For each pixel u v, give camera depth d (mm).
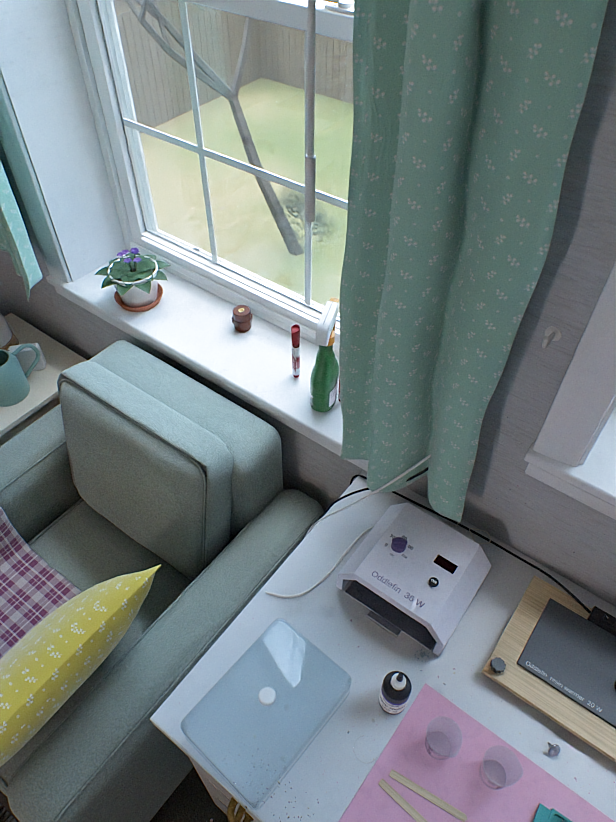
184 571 1356
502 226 639
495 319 714
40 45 1225
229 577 1232
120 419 1237
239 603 1207
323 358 1177
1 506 1395
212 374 1346
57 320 1768
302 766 874
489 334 732
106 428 1246
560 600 1019
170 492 1208
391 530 1030
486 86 585
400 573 978
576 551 1016
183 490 1186
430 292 730
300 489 1483
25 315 1899
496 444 978
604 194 650
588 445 857
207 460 1158
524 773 867
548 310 775
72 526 1500
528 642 966
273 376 1331
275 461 1297
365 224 737
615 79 582
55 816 971
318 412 1260
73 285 1547
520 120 564
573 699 910
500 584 1062
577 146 638
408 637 999
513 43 532
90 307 1540
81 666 941
